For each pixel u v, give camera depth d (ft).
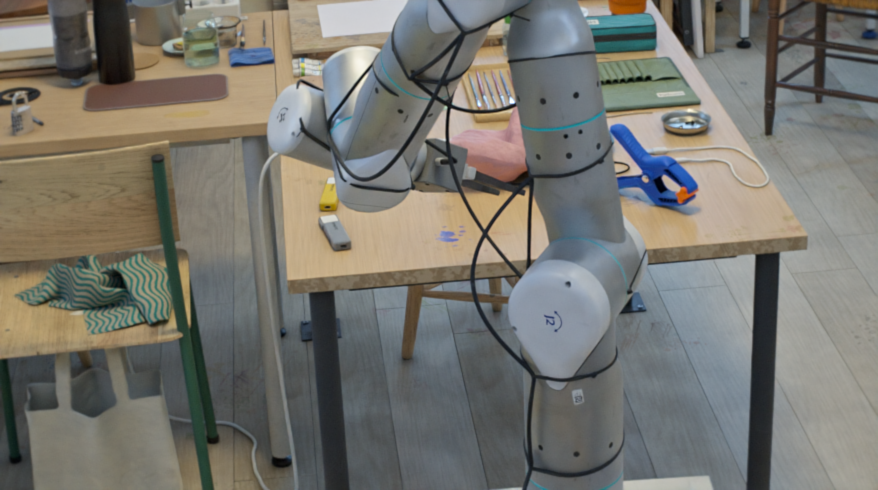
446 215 9.595
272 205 13.243
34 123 11.094
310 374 13.141
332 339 9.283
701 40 18.625
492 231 9.392
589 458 7.409
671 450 11.997
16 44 12.133
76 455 11.201
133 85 11.577
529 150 7.226
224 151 17.022
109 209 10.124
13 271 11.430
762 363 9.586
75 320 10.766
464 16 6.854
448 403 12.685
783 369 12.884
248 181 11.191
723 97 17.701
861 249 14.556
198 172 16.598
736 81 18.080
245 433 12.412
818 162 16.174
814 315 13.588
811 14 19.854
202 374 12.052
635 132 10.512
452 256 9.149
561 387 7.271
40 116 11.197
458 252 9.188
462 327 13.683
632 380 12.852
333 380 9.373
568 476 7.428
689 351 13.187
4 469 12.134
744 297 13.905
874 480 11.538
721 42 19.138
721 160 10.065
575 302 7.043
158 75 11.757
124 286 10.997
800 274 14.210
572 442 7.370
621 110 10.808
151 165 10.043
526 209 9.618
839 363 12.919
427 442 12.234
